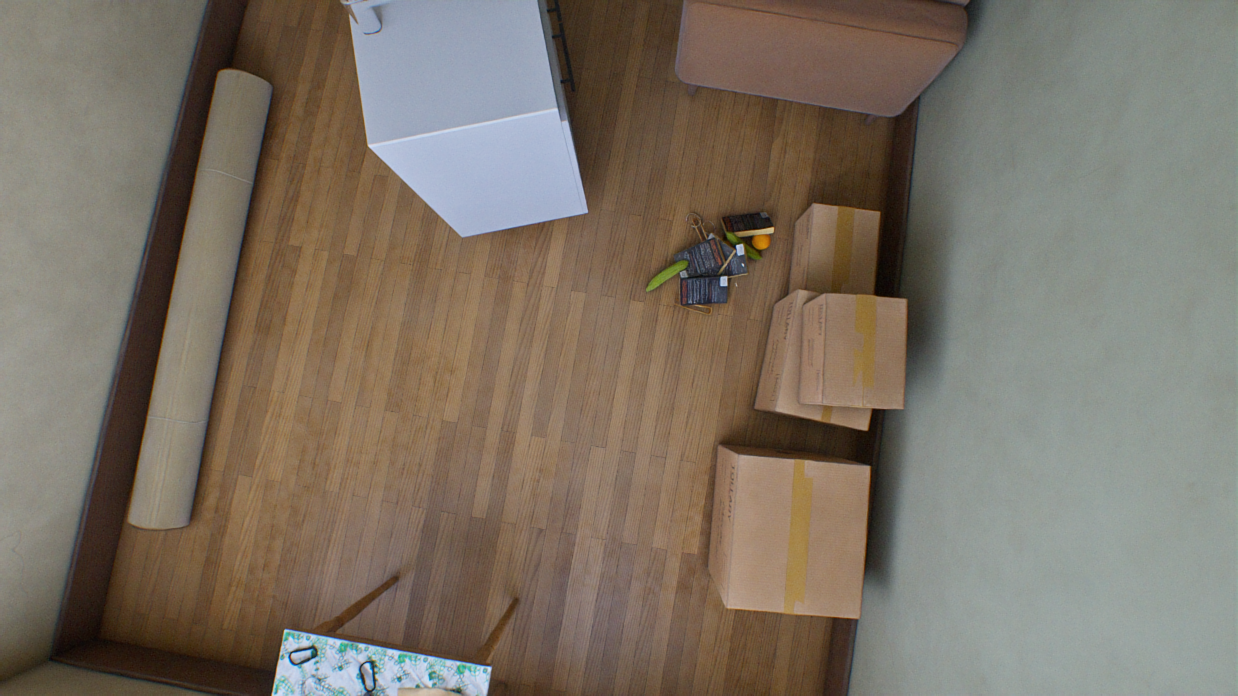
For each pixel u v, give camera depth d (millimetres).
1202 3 967
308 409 2143
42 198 1657
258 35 2285
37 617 1831
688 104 2259
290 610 2072
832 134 2248
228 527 2100
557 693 2047
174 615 2069
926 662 1475
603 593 2081
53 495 1830
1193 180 939
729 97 2262
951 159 1782
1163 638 863
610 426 2139
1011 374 1333
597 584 2084
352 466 2123
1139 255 1024
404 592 2080
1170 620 857
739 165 2235
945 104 1878
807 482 1717
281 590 2079
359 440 2132
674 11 2296
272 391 2149
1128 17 1135
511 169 1622
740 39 1784
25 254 1634
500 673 2053
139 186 1969
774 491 1715
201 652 2057
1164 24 1043
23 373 1680
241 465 2122
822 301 1656
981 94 1660
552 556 2093
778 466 1722
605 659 2059
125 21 1819
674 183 2228
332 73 2270
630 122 2251
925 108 2027
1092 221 1152
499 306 2181
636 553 2095
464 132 1367
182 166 2115
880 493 1907
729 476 1836
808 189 2226
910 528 1675
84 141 1753
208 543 2094
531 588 2082
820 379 1623
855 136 2247
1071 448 1113
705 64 1954
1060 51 1332
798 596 1685
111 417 1982
